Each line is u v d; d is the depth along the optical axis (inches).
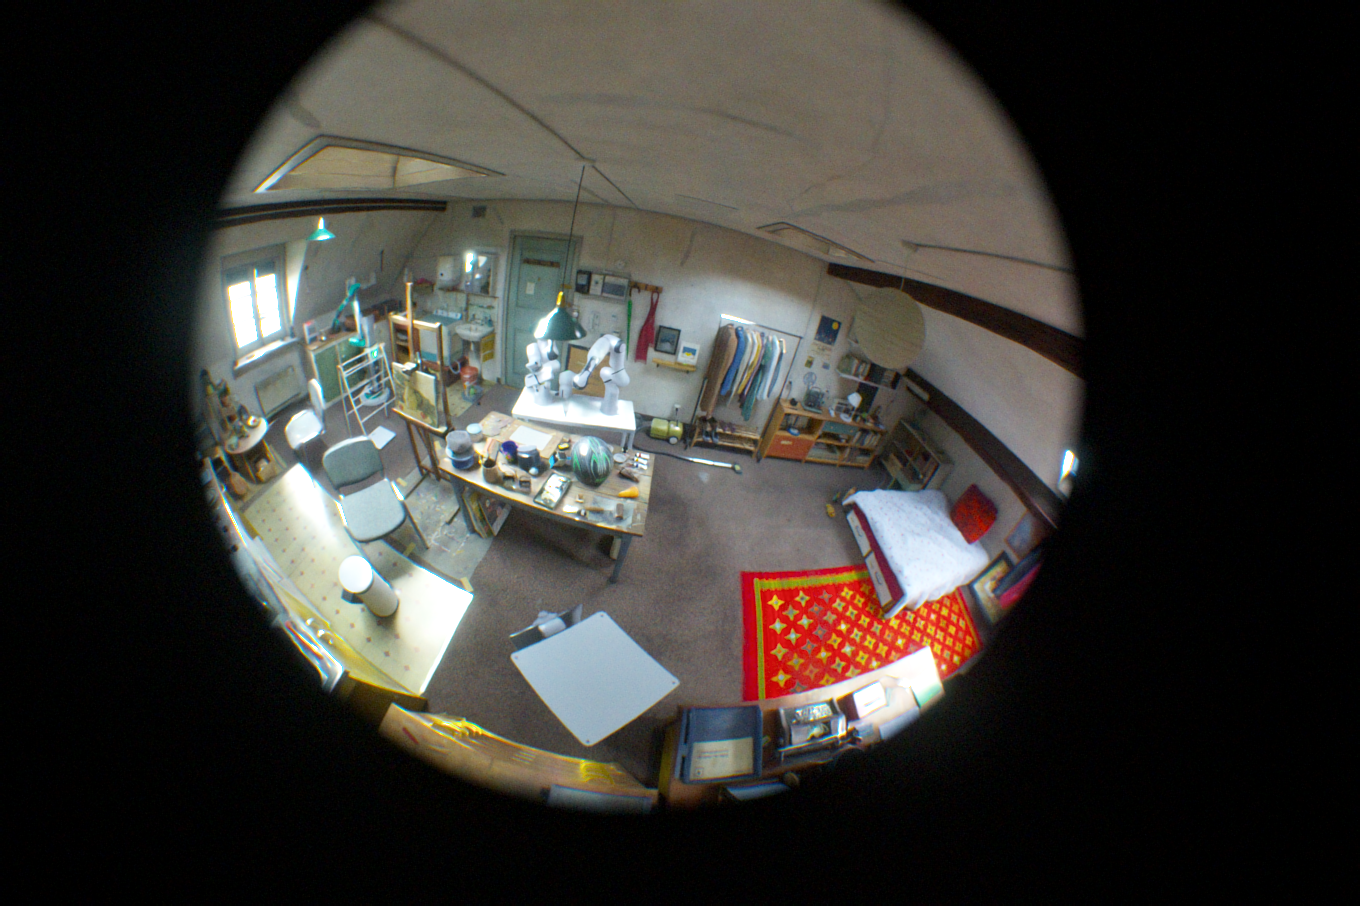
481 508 70.96
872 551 75.46
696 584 73.01
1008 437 43.02
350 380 109.45
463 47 9.38
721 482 119.65
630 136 31.30
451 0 4.45
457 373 149.80
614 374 95.94
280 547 29.42
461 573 59.47
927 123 7.49
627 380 96.11
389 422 104.21
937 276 40.23
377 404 111.26
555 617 33.37
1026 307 17.34
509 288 139.07
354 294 93.70
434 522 71.43
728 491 114.81
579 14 7.98
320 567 35.20
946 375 77.42
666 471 121.80
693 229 119.33
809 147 20.55
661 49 11.51
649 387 148.57
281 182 21.99
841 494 115.97
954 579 44.35
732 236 118.05
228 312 34.48
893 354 35.45
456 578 57.35
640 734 27.74
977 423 65.49
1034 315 16.59
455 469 61.86
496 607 53.90
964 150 6.92
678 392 147.60
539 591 62.70
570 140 34.88
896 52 4.16
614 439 136.09
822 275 116.95
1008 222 8.67
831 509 103.98
